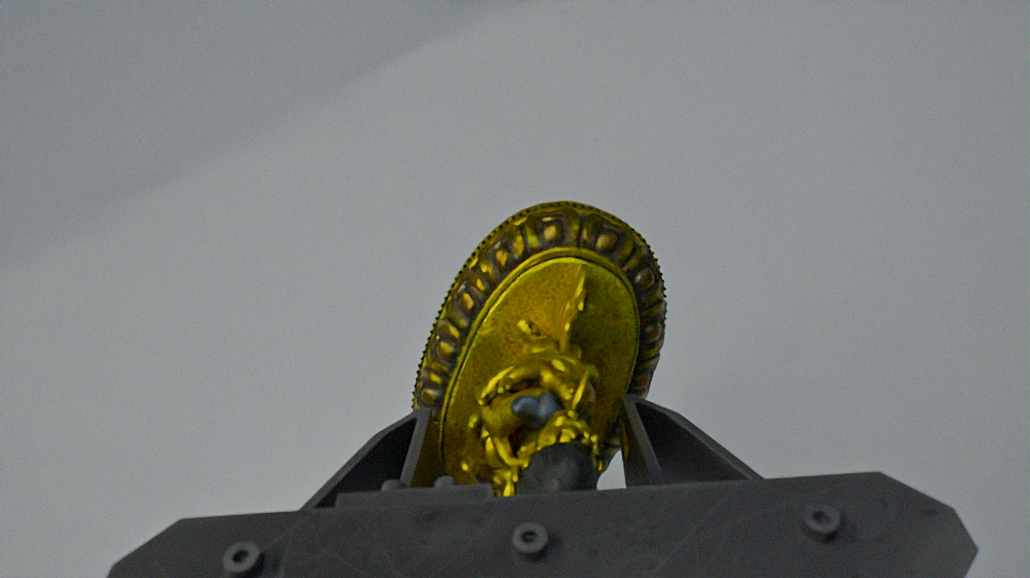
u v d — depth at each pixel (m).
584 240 0.179
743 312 0.357
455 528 0.108
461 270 0.195
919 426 0.334
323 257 0.368
